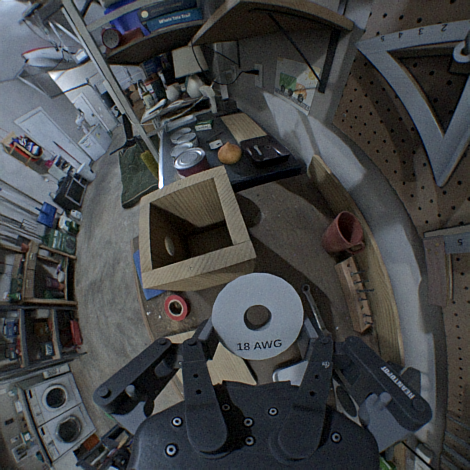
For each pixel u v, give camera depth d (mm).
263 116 514
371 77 63
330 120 233
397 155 108
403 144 88
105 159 2348
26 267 501
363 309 241
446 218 59
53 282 1002
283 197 387
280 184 402
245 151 398
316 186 389
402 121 69
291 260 333
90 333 1065
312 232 350
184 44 429
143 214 180
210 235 334
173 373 60
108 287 1272
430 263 85
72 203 1606
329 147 296
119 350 1014
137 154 1483
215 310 98
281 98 333
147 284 149
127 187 1589
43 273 888
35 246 679
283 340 83
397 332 161
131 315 1161
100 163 2342
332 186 319
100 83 1440
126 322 1135
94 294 1250
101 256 1415
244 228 161
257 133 462
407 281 169
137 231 1464
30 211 718
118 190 1769
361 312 240
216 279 224
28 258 548
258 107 499
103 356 964
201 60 374
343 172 296
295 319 88
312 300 293
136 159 1514
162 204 202
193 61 360
